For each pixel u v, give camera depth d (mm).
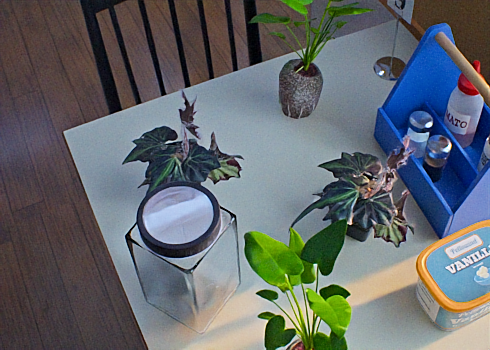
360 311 1059
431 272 992
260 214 1180
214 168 1122
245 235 874
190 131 1129
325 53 1423
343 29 1847
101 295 1942
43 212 2130
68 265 2007
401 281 1088
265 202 1195
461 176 1188
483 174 1017
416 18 1465
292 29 2618
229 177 1118
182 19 2682
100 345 1845
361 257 1119
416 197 1173
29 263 2015
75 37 2646
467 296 964
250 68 1403
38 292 1953
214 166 1124
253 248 850
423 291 1020
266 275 822
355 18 1758
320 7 1931
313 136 1283
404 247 1127
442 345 1015
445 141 1141
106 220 1184
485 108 1211
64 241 2060
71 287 1960
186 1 2753
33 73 2530
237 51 2551
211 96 1358
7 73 2538
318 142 1274
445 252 1011
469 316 996
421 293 1032
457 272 989
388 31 1461
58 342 1853
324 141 1275
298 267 832
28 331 1876
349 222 1046
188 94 1364
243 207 1190
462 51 1349
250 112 1327
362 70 1388
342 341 791
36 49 2615
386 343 1023
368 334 1034
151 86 2455
